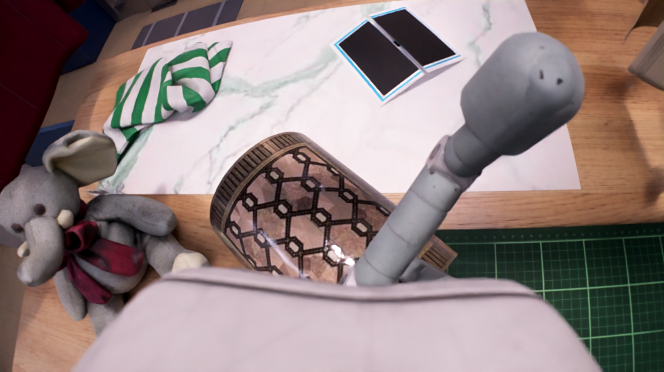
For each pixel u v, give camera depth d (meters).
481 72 0.067
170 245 0.363
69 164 0.304
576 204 0.296
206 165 0.433
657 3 0.223
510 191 0.322
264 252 0.244
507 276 0.290
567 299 0.265
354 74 0.424
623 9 0.360
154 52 0.575
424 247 0.225
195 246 0.392
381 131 0.385
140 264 0.348
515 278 0.287
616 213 0.279
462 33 0.410
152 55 0.573
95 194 0.427
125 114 0.490
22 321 0.430
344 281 0.103
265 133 0.426
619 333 0.236
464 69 0.388
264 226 0.244
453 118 0.368
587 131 0.319
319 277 0.220
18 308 1.637
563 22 0.378
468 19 0.416
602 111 0.321
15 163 0.394
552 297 0.270
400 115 0.386
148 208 0.353
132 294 0.391
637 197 0.277
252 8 2.000
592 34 0.359
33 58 0.410
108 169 0.347
